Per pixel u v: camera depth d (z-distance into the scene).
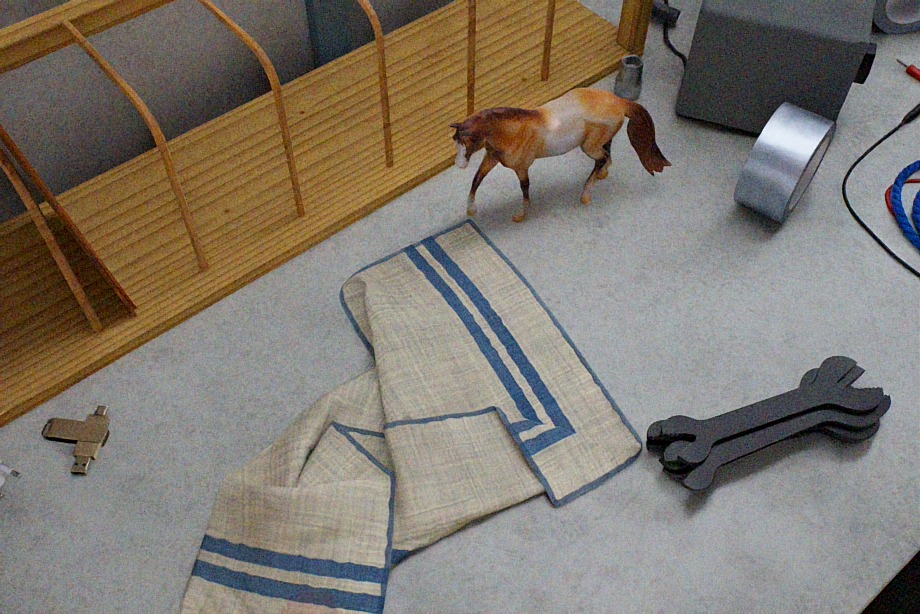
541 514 0.714
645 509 0.717
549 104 0.831
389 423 0.730
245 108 0.986
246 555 0.690
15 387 0.769
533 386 0.785
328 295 0.849
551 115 0.820
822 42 0.860
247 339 0.818
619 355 0.806
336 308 0.839
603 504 0.719
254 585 0.675
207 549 0.688
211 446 0.752
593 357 0.805
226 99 1.031
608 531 0.706
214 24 0.957
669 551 0.696
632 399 0.778
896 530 0.705
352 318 0.830
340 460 0.733
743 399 0.778
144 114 0.709
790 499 0.722
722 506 0.718
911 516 0.712
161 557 0.694
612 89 1.028
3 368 0.781
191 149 0.947
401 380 0.766
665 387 0.786
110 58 0.902
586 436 0.741
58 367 0.781
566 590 0.677
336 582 0.670
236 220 0.885
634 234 0.894
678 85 1.032
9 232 0.876
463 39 1.059
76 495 0.725
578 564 0.689
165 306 0.821
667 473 0.723
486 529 0.707
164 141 0.721
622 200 0.922
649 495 0.724
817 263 0.871
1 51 0.753
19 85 0.858
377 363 0.779
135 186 0.914
